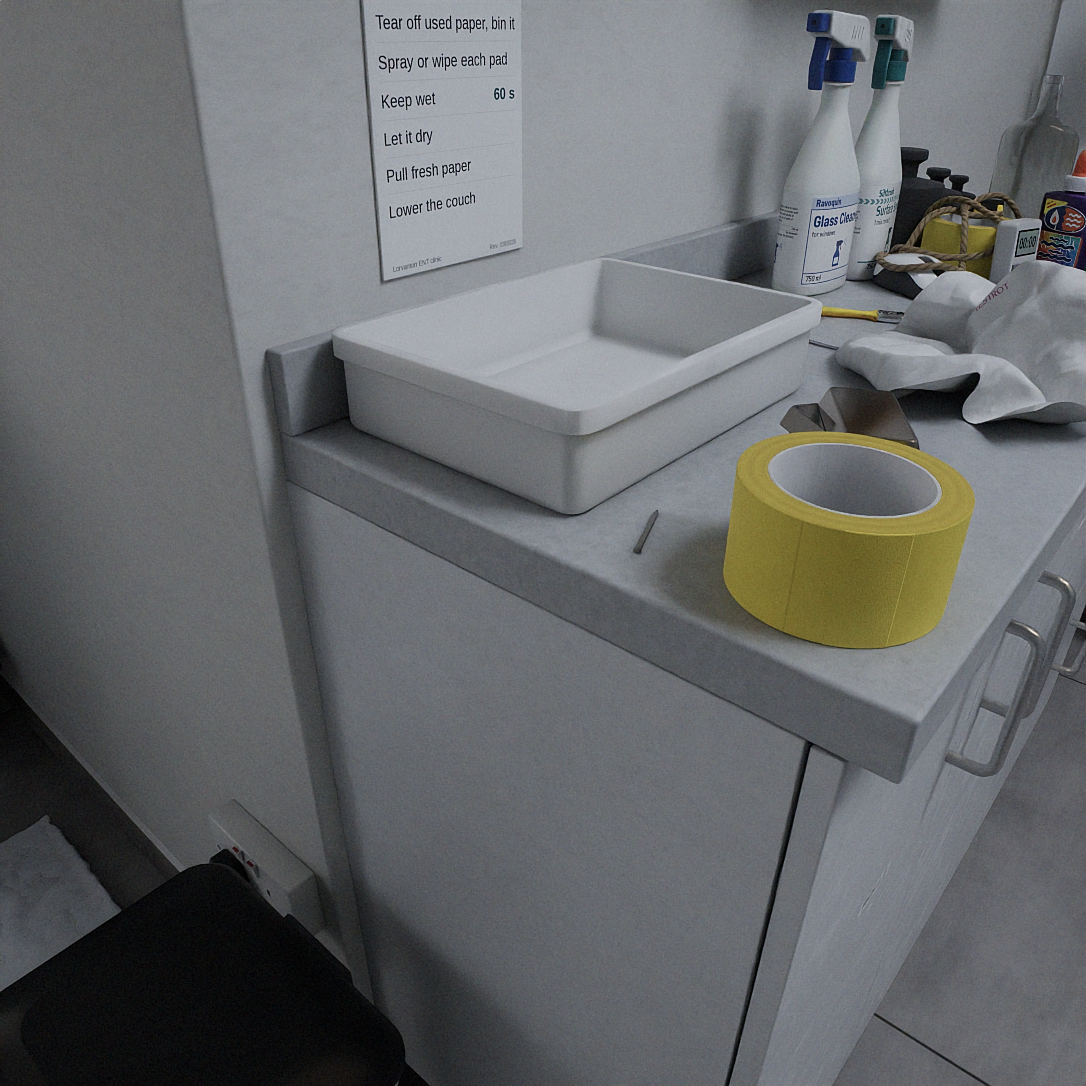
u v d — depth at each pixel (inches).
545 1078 28.93
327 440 23.42
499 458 20.29
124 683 41.33
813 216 34.43
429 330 25.13
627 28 28.89
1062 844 53.37
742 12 33.46
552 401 18.40
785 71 37.29
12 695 62.66
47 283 28.93
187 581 30.50
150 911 29.00
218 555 27.78
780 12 35.45
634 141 31.22
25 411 35.78
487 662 21.46
